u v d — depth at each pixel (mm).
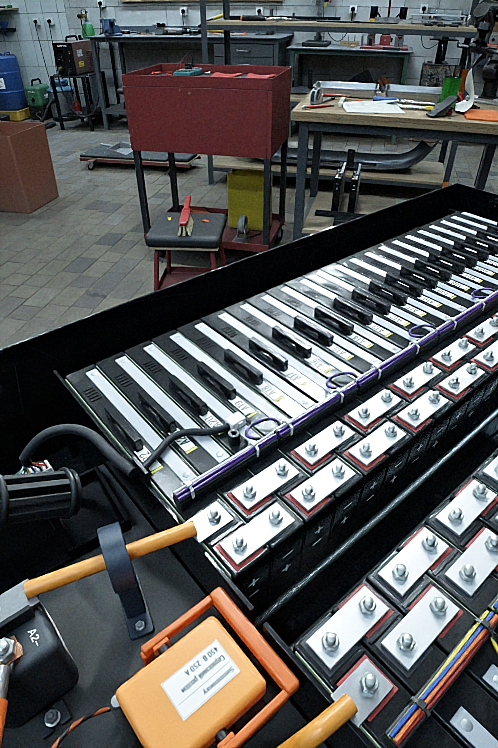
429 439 484
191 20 4895
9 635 304
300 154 2003
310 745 253
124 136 4928
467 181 3769
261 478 402
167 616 388
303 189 2092
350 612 315
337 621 310
